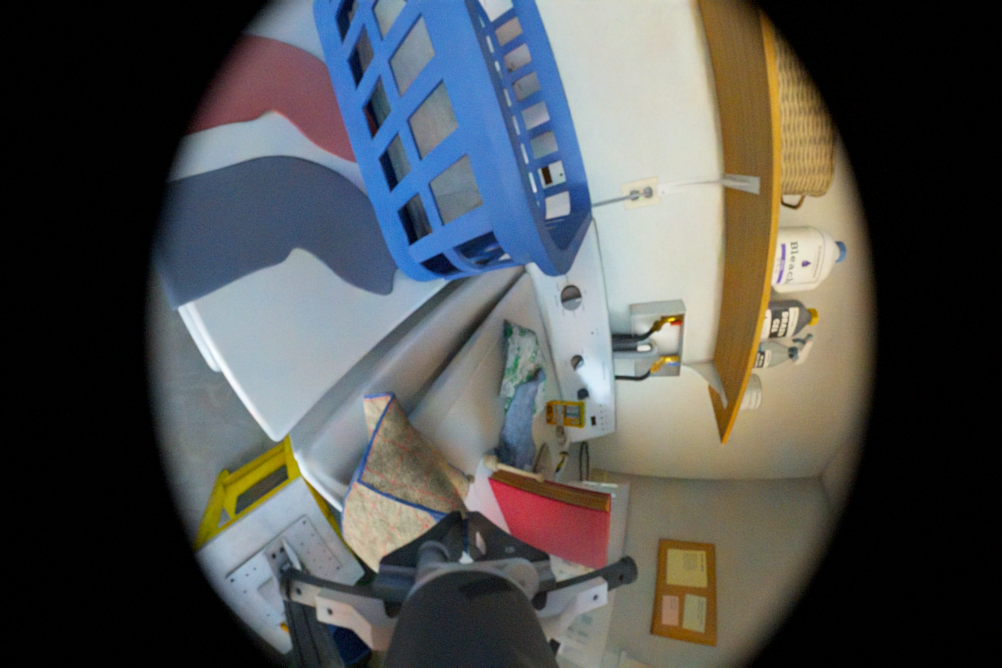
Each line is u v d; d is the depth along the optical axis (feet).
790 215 1.075
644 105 1.366
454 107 0.393
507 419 1.252
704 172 1.381
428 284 0.964
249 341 0.373
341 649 1.503
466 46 0.281
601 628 1.253
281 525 1.017
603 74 1.376
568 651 1.434
